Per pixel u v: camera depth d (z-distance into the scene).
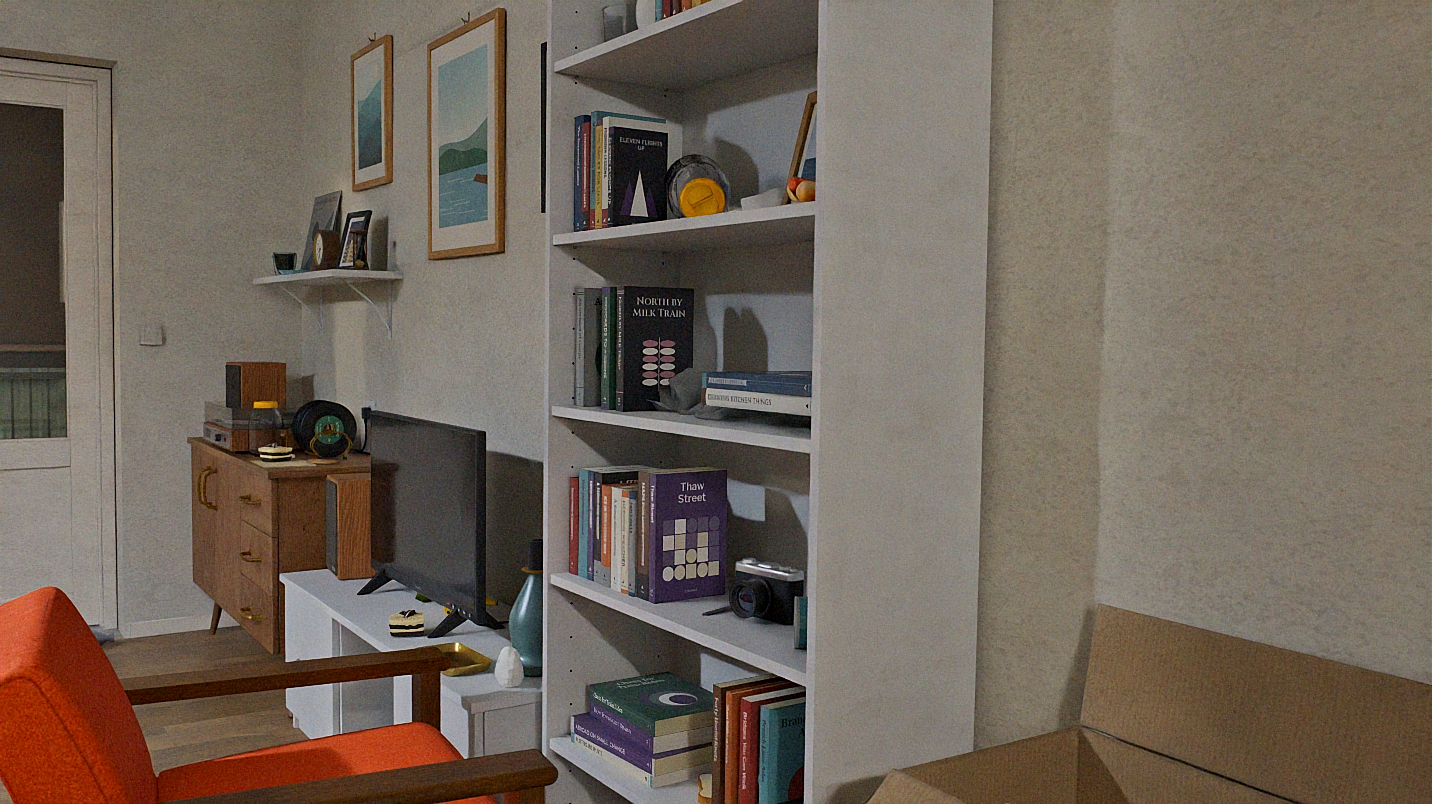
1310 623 1.325
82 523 4.468
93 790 1.479
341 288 4.238
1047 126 1.619
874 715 1.616
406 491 3.026
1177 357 1.459
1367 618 1.272
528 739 2.335
